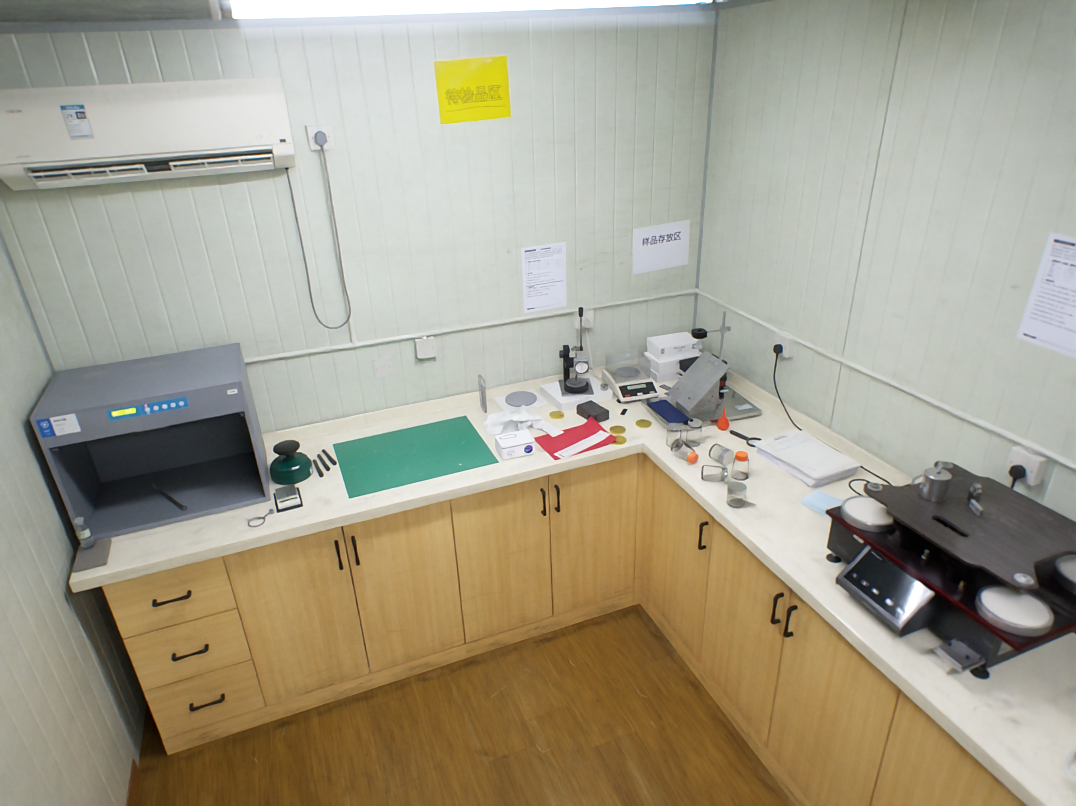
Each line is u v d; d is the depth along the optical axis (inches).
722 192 125.24
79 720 87.71
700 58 119.56
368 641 112.13
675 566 114.55
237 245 105.73
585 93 115.00
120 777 97.81
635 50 115.07
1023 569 67.56
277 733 109.74
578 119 116.33
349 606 108.04
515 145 114.38
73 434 90.40
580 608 126.34
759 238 118.35
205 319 108.41
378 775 102.50
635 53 115.26
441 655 119.02
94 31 89.72
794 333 114.86
